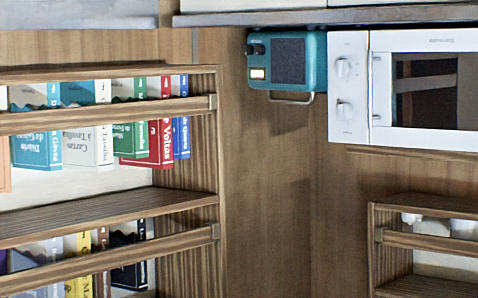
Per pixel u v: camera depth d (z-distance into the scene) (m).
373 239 2.414
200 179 2.173
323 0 1.995
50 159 1.857
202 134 2.156
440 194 2.505
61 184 2.066
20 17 1.953
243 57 2.518
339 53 2.167
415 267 2.567
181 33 2.335
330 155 2.721
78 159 1.982
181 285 2.246
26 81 1.721
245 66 2.527
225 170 2.489
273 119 2.630
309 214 2.785
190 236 2.086
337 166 2.710
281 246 2.691
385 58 2.090
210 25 2.165
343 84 2.168
